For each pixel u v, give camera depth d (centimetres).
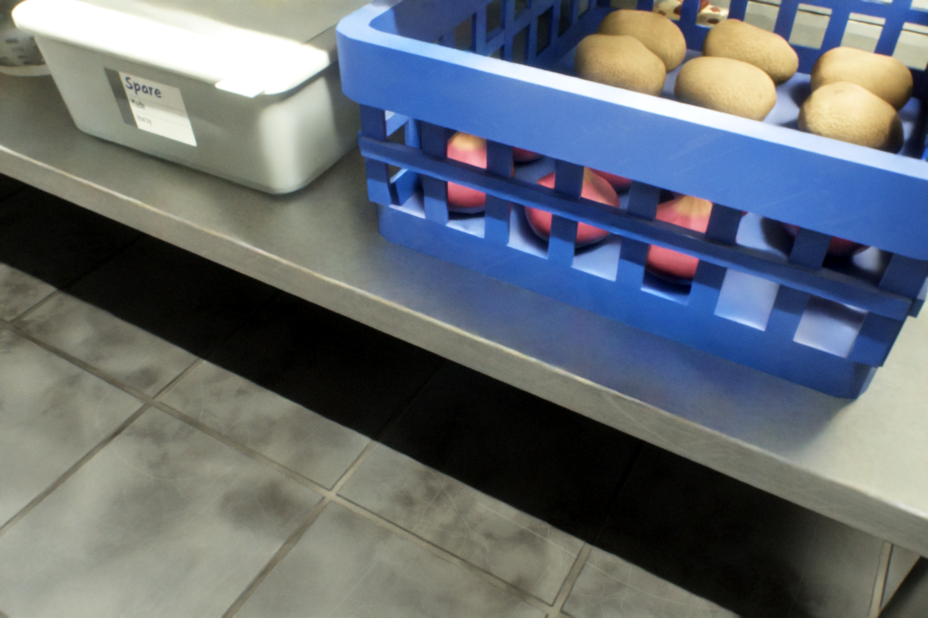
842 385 44.6
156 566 59.1
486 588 58.0
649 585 58.2
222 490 64.2
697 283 45.3
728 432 43.3
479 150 55.0
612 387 45.7
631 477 65.4
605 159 42.1
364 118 50.4
